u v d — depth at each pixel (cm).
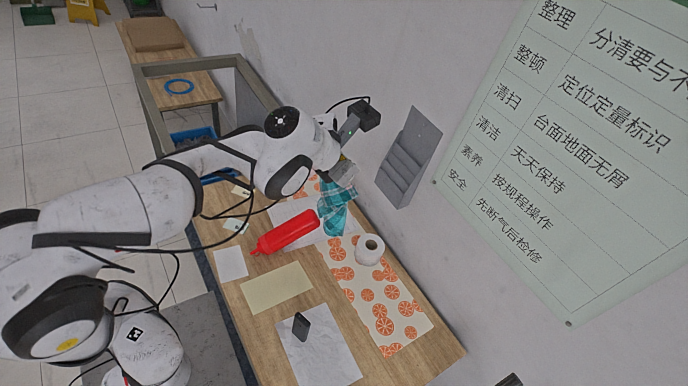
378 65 108.1
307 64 145.7
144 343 68.9
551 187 72.3
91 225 43.7
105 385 94.0
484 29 75.4
